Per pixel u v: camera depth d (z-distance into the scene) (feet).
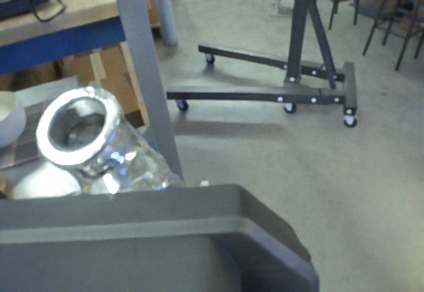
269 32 7.742
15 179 1.419
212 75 6.443
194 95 5.288
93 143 0.371
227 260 0.177
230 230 0.185
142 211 0.213
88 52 4.658
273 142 4.905
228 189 0.243
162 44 7.687
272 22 8.181
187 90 5.281
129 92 3.536
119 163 0.411
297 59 5.041
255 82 6.143
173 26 7.223
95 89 0.412
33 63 2.413
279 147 4.817
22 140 1.615
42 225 0.200
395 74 6.048
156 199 0.235
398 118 5.089
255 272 0.189
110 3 2.207
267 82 6.115
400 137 4.763
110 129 0.377
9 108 1.672
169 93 5.323
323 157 4.596
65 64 5.772
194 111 5.619
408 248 3.449
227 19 8.521
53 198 0.259
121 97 3.477
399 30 7.473
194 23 8.485
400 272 3.260
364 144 4.718
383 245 3.512
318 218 3.865
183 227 0.188
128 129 0.428
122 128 0.393
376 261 3.383
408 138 4.733
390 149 4.598
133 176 0.405
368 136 4.836
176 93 5.304
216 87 5.279
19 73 4.109
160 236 0.186
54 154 0.370
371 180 4.213
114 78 3.793
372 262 3.380
